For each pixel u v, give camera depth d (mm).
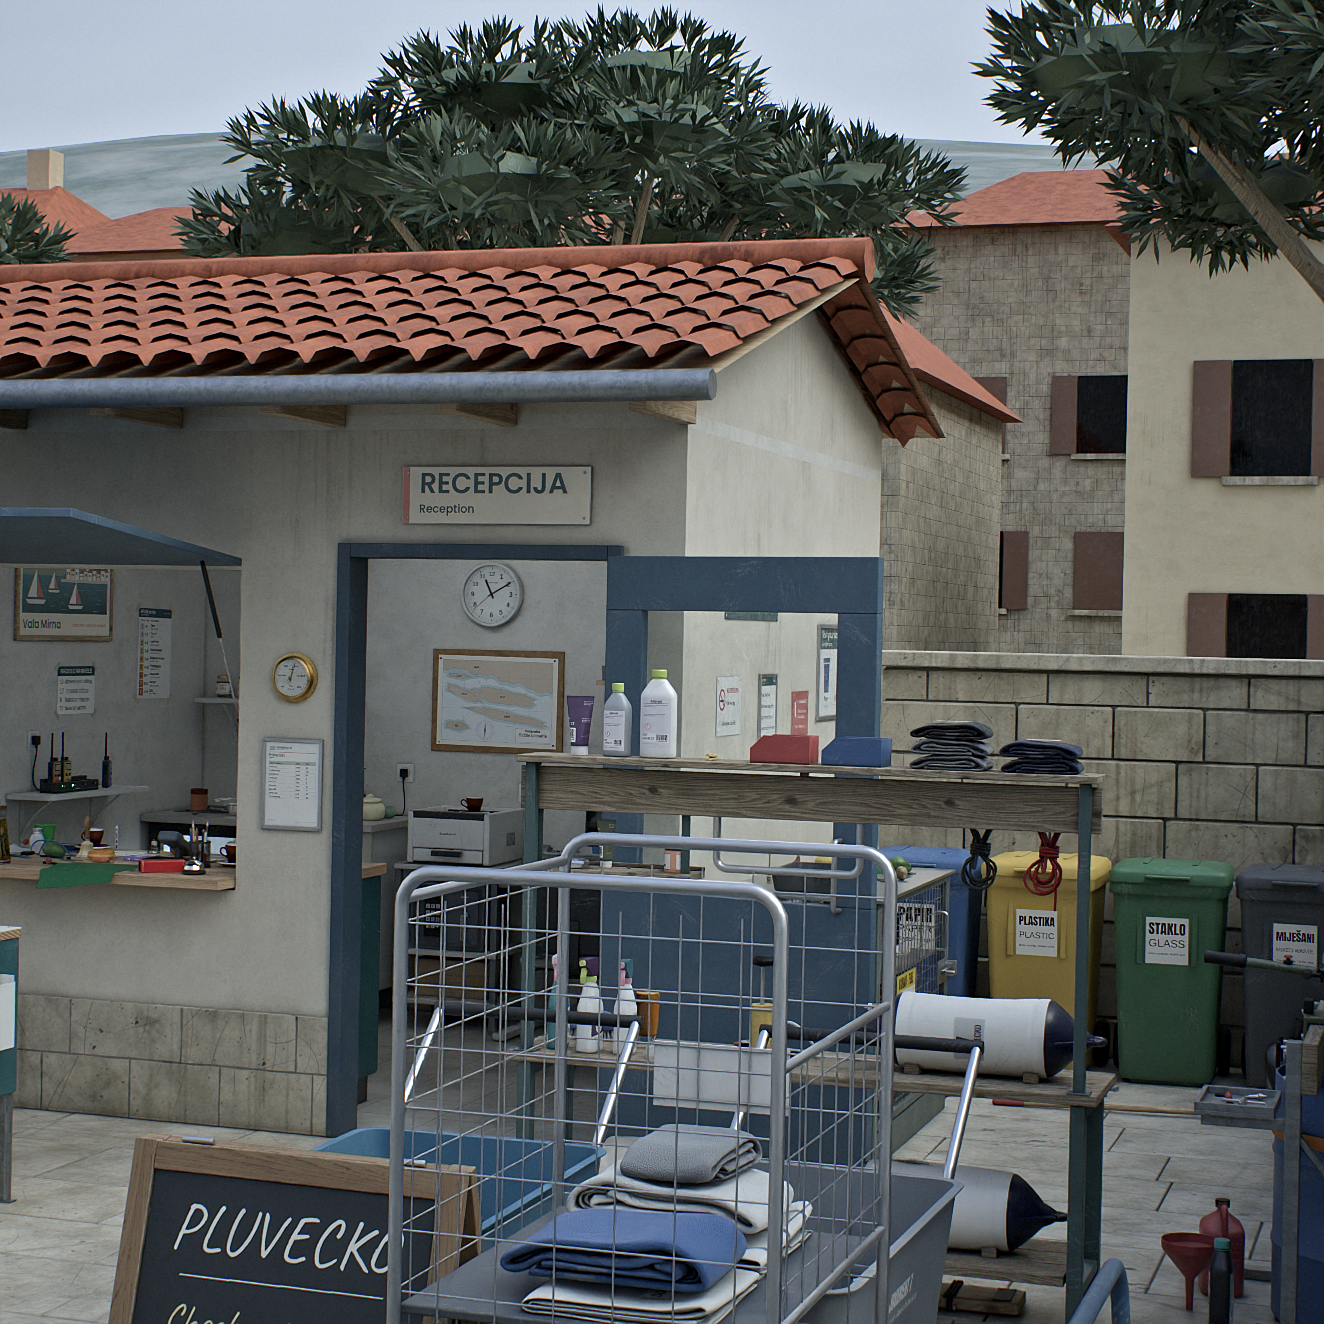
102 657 10901
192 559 8490
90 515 7666
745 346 8041
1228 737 10361
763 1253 3741
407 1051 10319
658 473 8187
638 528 8210
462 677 11350
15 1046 7512
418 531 8466
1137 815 10474
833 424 10017
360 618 8611
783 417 9285
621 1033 6667
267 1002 8654
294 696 8581
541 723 11226
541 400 7664
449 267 9873
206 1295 4055
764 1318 3512
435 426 8445
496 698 11296
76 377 8426
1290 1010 9715
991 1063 6390
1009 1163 8365
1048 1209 6417
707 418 8360
